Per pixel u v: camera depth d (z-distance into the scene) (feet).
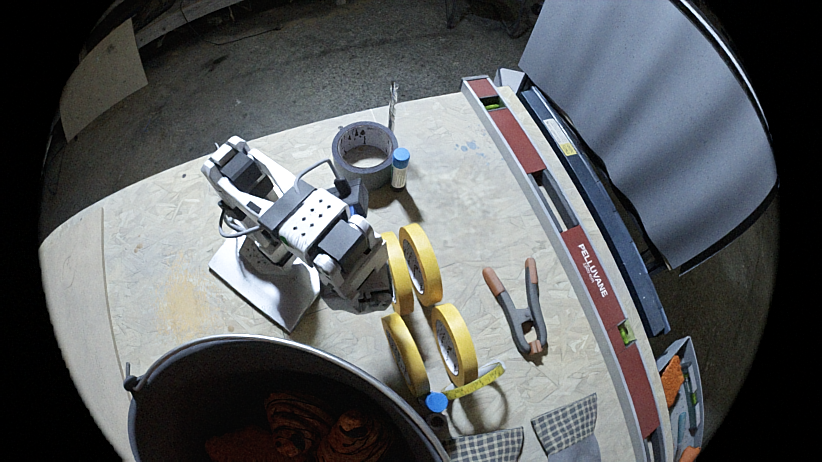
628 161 2.845
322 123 2.211
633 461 1.397
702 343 4.906
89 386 1.182
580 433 1.439
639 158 2.701
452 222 1.986
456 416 1.534
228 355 0.844
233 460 0.983
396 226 1.943
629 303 1.860
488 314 1.775
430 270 1.469
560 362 1.684
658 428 1.406
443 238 1.938
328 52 7.098
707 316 5.173
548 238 1.993
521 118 2.402
